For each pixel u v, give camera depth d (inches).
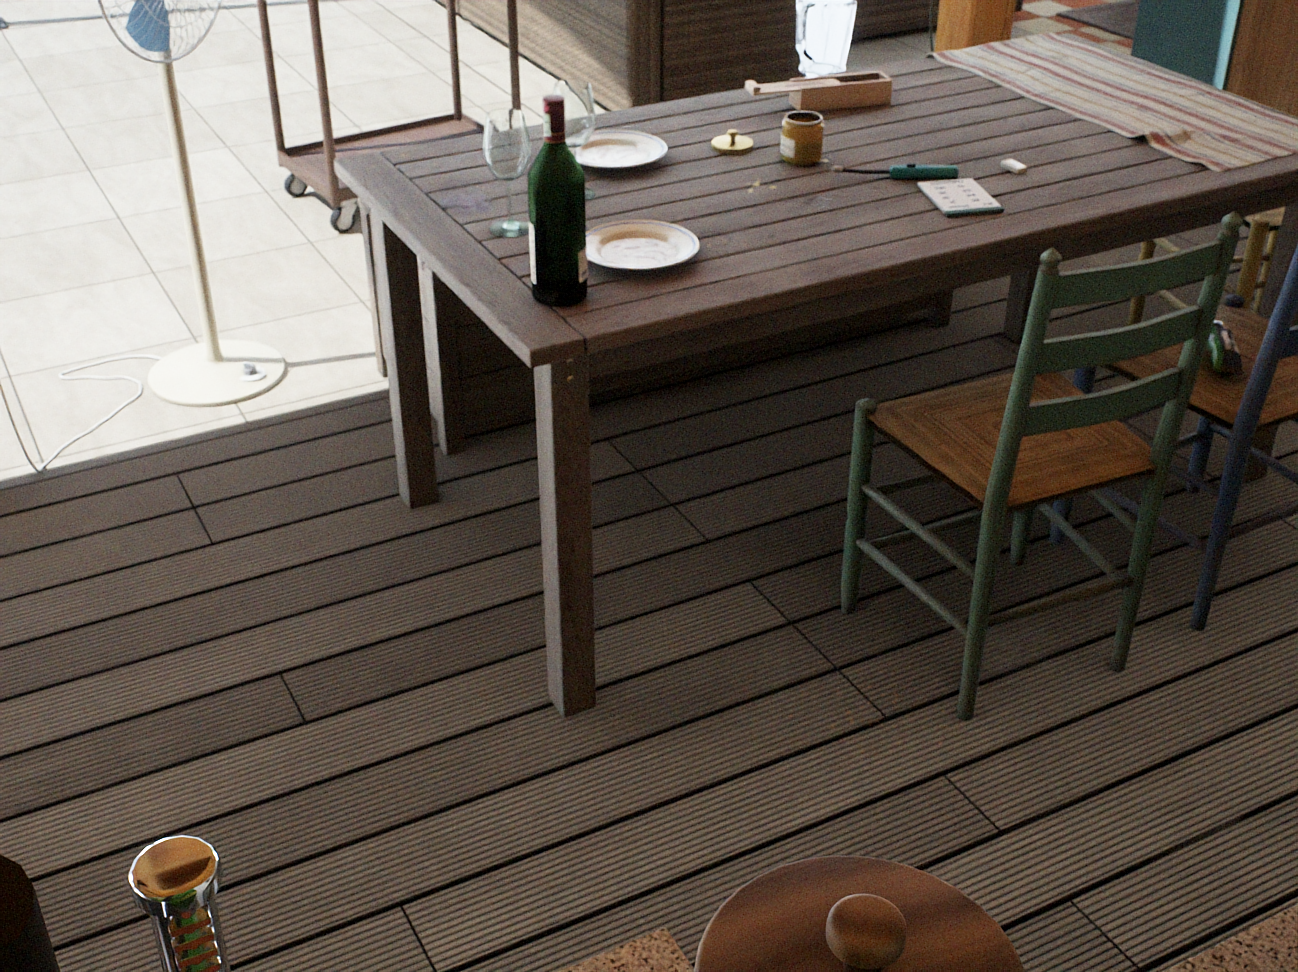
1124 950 88.81
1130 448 102.27
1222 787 100.18
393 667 110.57
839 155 115.27
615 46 203.16
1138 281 88.83
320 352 152.21
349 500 129.37
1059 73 132.08
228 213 182.58
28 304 161.46
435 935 89.68
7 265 169.87
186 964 17.66
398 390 122.02
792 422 140.48
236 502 129.05
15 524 126.25
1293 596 117.92
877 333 155.80
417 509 128.15
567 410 93.39
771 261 98.88
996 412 106.24
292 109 214.63
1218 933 90.33
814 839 96.29
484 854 95.09
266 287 165.05
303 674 109.95
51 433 138.74
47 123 209.64
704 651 112.25
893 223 104.21
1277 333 100.25
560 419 93.46
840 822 97.54
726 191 109.32
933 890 23.03
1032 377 90.33
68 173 193.68
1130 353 92.30
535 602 117.21
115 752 102.99
